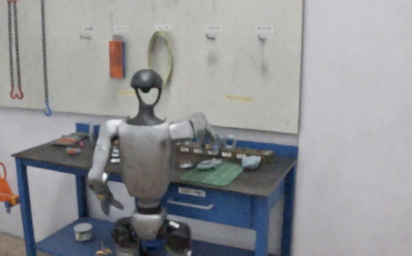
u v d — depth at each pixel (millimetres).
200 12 2245
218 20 2217
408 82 1964
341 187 2191
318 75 2124
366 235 2187
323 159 2199
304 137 2215
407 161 2036
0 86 2908
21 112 2935
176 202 1904
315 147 2203
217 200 1873
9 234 3251
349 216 2203
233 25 2192
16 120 2970
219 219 1888
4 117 3013
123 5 2410
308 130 2199
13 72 2834
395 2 1913
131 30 2422
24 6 2689
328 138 2168
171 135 1686
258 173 2010
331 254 2282
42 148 2396
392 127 2034
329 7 2036
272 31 2122
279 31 2109
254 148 2319
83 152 2327
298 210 2305
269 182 1894
